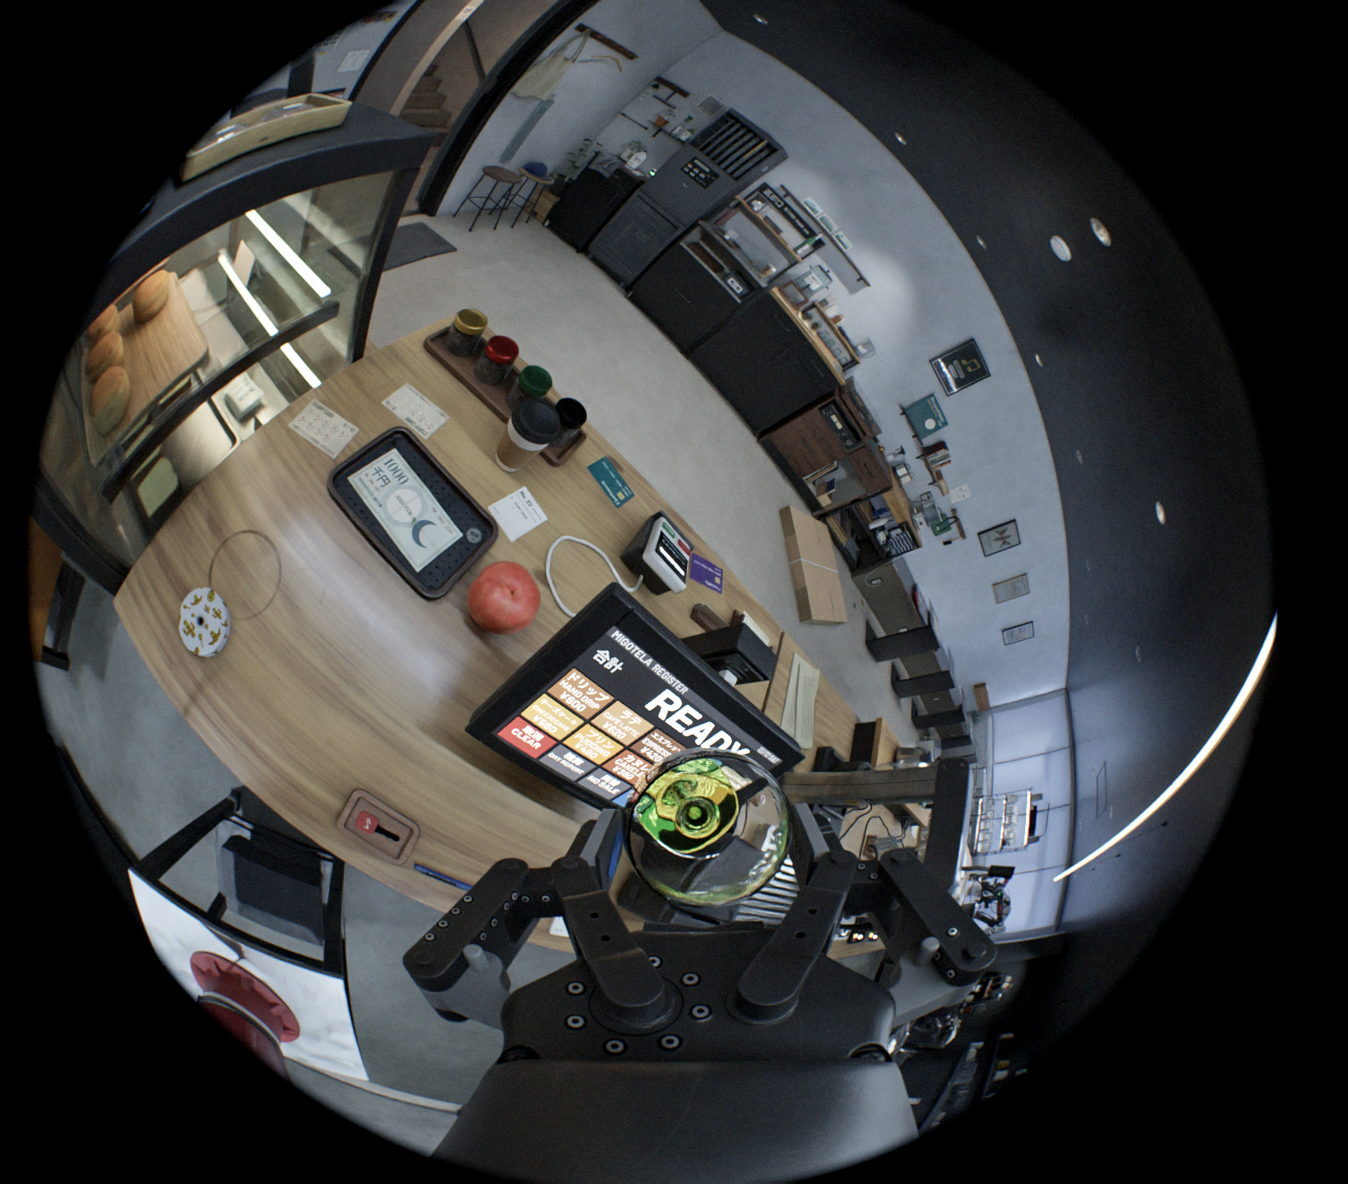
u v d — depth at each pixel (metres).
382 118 0.113
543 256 2.119
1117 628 1.322
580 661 0.277
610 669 0.282
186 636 0.185
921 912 0.055
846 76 0.572
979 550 3.136
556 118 1.296
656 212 2.015
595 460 0.636
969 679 4.418
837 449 2.787
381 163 0.145
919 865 0.073
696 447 2.463
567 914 0.074
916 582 3.796
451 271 1.583
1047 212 0.377
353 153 0.108
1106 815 1.082
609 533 0.610
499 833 0.368
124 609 0.122
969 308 1.779
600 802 0.340
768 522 2.768
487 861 0.344
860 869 0.086
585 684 0.283
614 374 2.169
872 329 2.316
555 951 0.984
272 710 0.251
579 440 0.605
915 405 2.547
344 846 0.250
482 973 0.053
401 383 0.441
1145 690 0.814
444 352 0.491
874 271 1.973
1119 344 0.464
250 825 0.455
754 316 2.339
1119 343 0.461
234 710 0.218
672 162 1.669
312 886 0.452
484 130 1.073
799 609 2.679
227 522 0.253
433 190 1.376
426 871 0.289
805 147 1.419
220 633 0.219
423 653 0.385
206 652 0.201
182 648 0.185
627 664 0.281
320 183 0.111
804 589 2.670
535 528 0.528
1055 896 1.612
